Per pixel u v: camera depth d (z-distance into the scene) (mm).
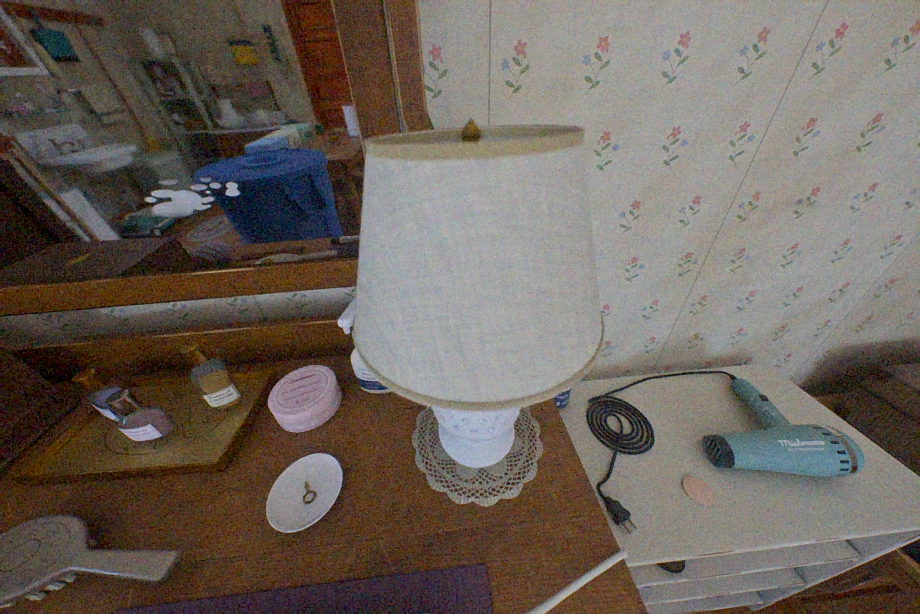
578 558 285
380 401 453
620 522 458
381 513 326
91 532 325
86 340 486
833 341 776
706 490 496
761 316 702
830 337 766
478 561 287
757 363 801
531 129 239
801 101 451
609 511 477
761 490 496
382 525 317
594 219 530
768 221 561
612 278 605
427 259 164
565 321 184
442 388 187
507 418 312
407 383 196
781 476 512
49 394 447
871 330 764
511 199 150
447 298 167
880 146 499
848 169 517
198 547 309
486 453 356
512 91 413
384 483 352
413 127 350
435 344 179
